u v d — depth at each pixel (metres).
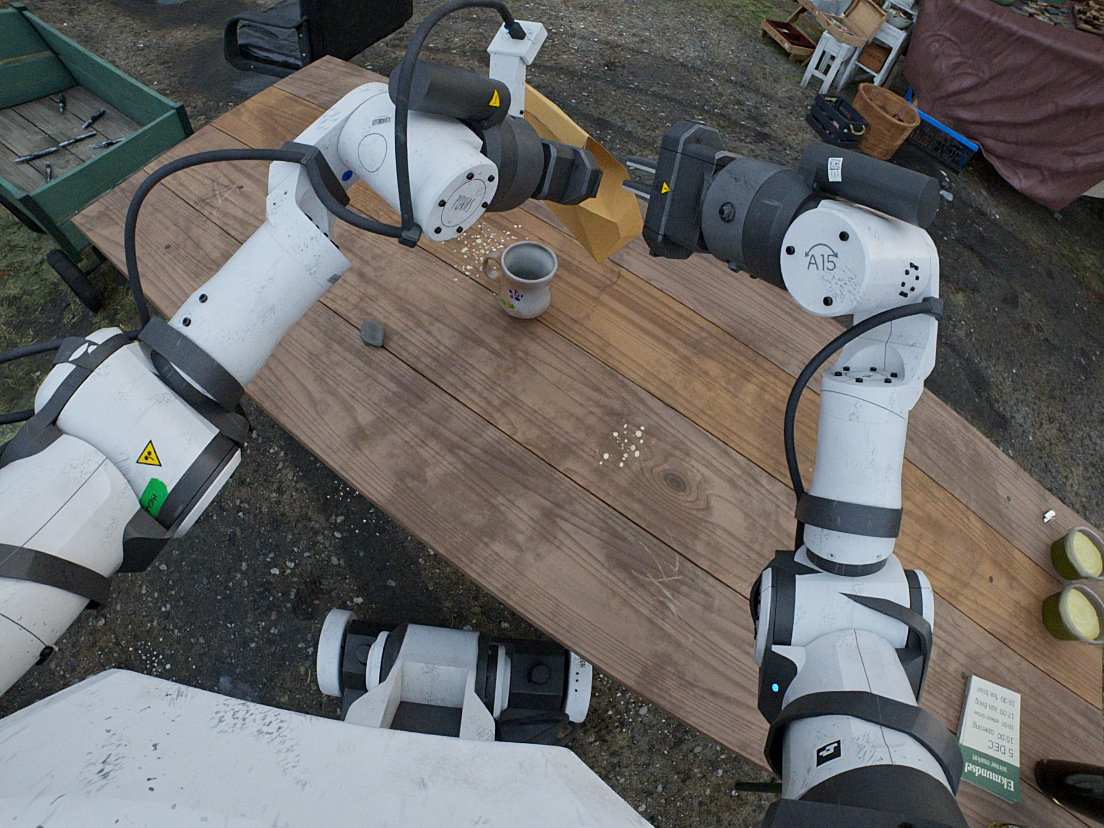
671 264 0.949
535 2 2.912
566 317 0.868
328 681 1.094
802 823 0.178
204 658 1.207
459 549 0.689
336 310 0.821
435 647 0.736
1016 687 0.680
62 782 0.123
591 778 0.177
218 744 0.149
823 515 0.375
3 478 0.231
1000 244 2.514
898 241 0.312
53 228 1.221
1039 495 0.851
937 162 2.773
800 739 0.273
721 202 0.392
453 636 0.771
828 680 0.303
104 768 0.129
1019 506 0.833
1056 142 2.321
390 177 0.340
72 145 1.532
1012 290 2.339
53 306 1.584
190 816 0.122
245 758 0.147
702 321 0.901
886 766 0.213
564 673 1.212
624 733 1.283
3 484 0.228
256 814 0.127
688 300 0.917
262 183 0.928
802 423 0.840
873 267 0.292
